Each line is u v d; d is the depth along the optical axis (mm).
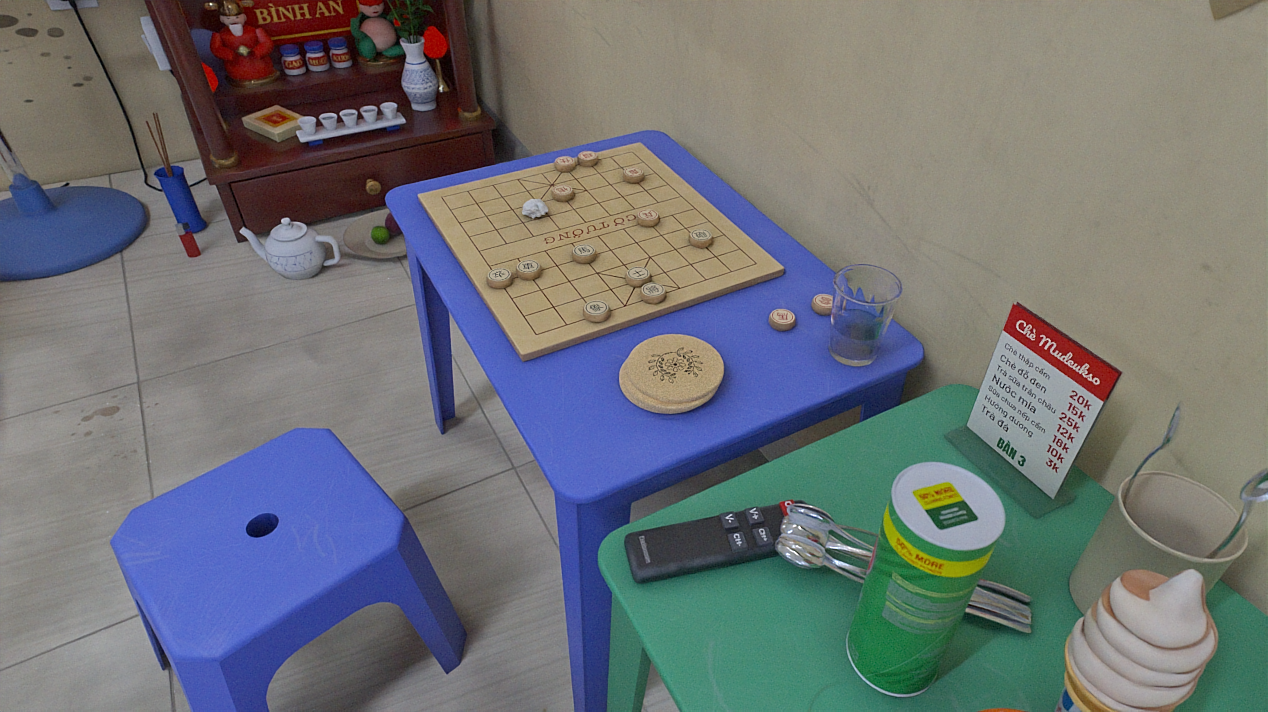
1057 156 722
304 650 1104
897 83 859
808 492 739
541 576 1194
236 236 1820
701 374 826
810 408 829
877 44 868
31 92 1880
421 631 1013
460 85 1899
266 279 1733
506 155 2171
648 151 1211
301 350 1563
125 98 1967
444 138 1914
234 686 853
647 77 1340
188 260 1779
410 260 1184
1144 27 629
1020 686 608
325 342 1582
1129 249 690
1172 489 626
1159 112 637
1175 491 626
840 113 951
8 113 1883
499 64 1988
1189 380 681
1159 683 496
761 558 680
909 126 862
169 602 868
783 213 1113
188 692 852
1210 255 636
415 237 1044
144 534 932
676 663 613
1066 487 752
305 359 1544
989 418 765
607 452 771
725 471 1353
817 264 1016
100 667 1088
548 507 1289
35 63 1855
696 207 1092
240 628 846
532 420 801
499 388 835
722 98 1161
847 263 1023
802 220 1079
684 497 1310
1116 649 502
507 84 1981
